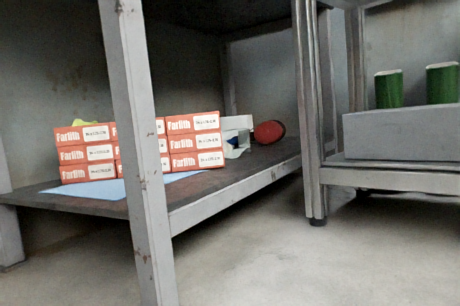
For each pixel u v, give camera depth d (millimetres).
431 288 463
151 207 416
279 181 1248
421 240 619
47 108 795
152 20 1101
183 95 1232
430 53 1108
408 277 497
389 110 686
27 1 762
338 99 1290
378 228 697
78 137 677
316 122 704
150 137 417
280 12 1157
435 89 981
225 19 1177
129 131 403
